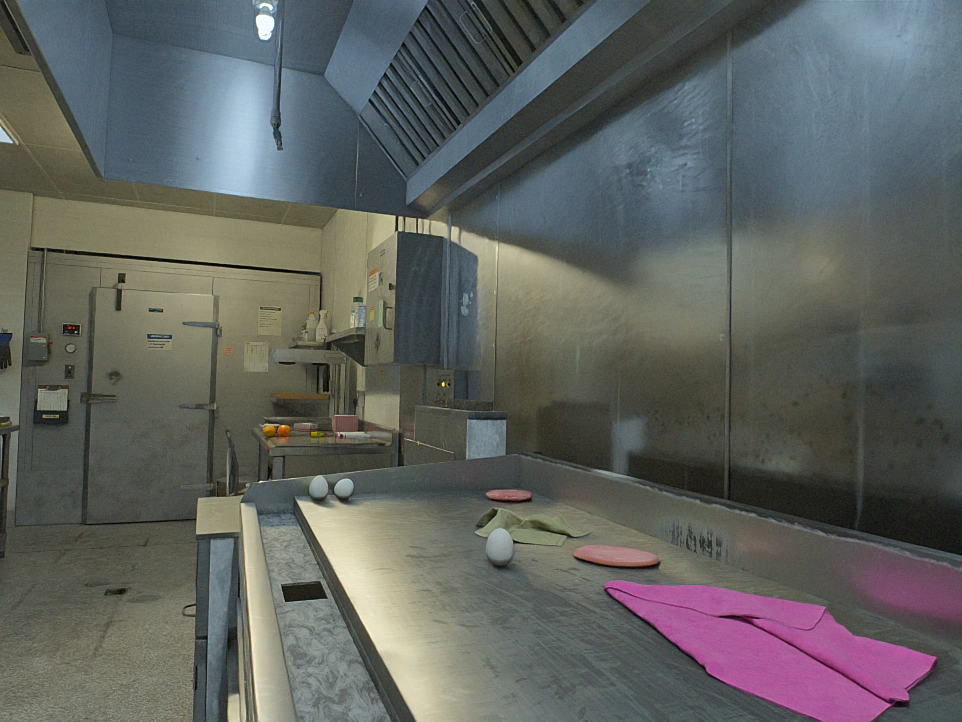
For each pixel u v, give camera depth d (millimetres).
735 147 1369
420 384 3300
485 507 1471
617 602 832
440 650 667
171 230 5792
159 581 3909
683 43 1457
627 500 1296
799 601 848
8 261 5196
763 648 682
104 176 2550
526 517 1271
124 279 5537
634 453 1654
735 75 1375
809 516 1169
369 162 2997
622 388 1712
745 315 1329
